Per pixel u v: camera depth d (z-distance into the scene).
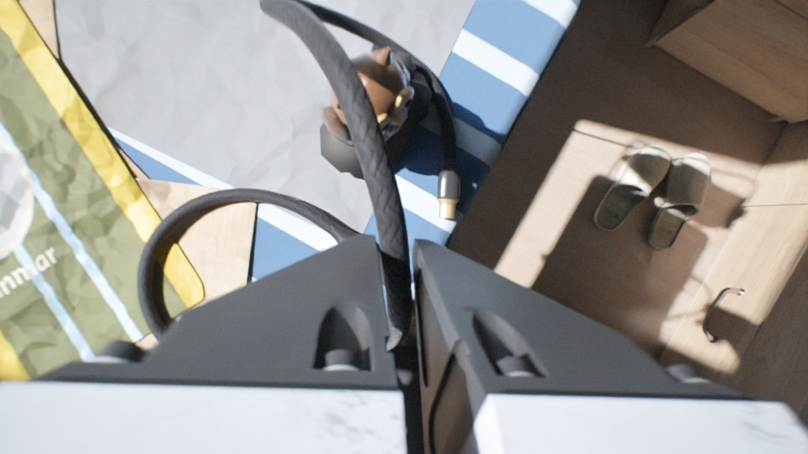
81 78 0.232
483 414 0.053
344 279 0.082
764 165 1.132
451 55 0.237
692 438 0.051
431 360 0.083
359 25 0.216
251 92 0.234
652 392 0.059
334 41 0.101
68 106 0.228
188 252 0.233
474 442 0.055
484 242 1.124
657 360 1.141
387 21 0.235
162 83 0.233
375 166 0.095
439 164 0.238
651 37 1.097
